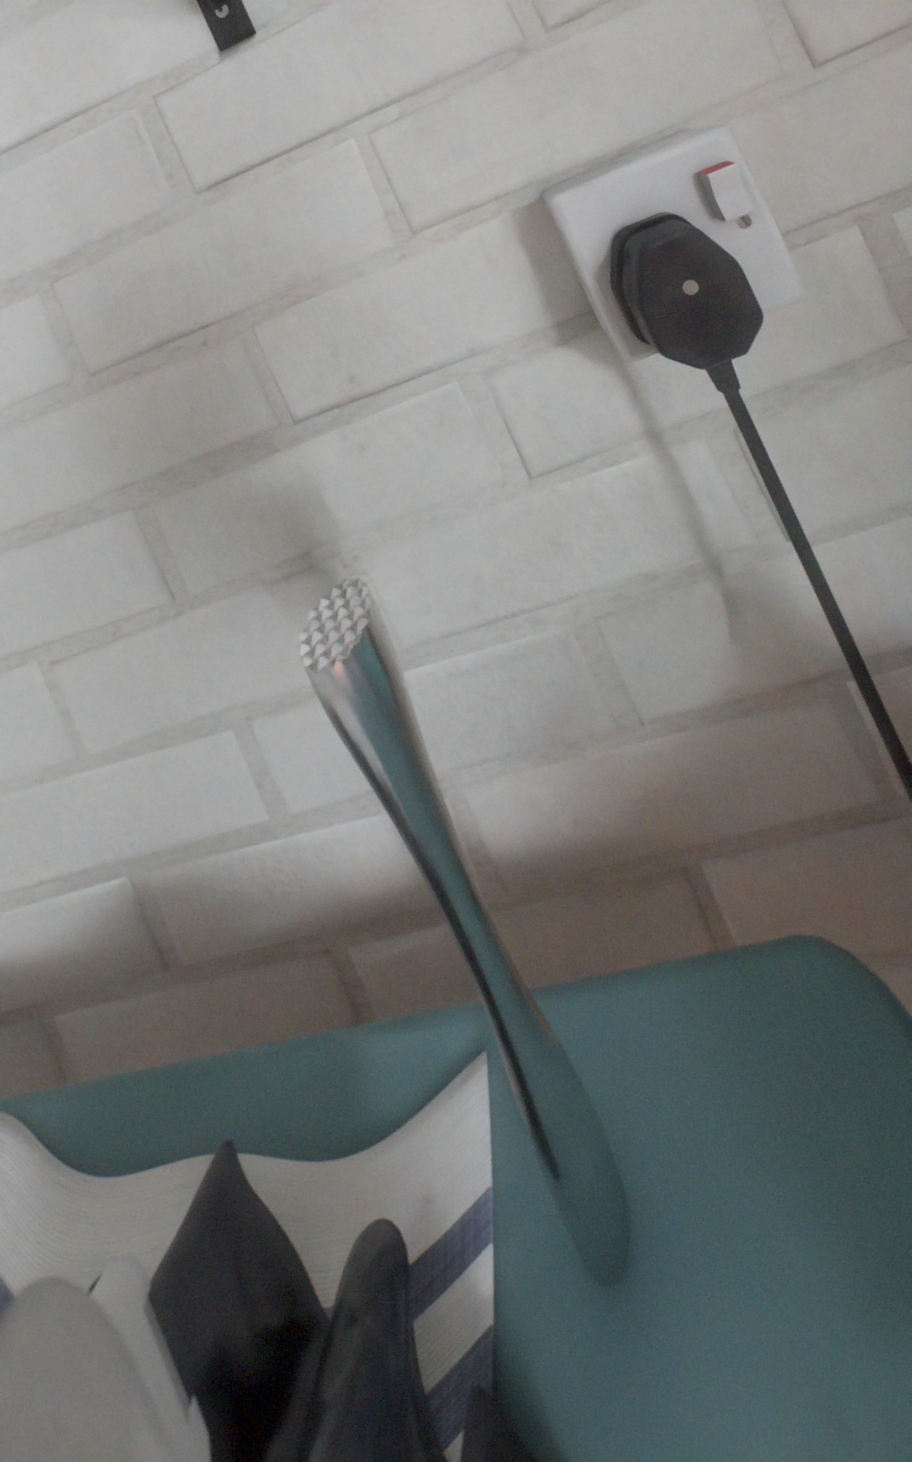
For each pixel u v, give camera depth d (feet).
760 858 0.767
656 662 0.773
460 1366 0.454
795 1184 0.466
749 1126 0.499
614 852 0.795
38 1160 0.669
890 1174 0.454
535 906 0.819
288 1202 0.564
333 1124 0.601
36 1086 0.951
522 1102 0.468
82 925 0.928
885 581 0.728
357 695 0.458
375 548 0.830
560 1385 0.433
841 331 0.725
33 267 0.890
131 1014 0.919
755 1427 0.393
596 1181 0.465
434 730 0.823
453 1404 0.441
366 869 0.852
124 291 0.864
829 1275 0.429
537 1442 0.418
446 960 0.834
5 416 0.913
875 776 0.747
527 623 0.805
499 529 0.799
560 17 0.753
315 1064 0.648
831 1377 0.398
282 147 0.814
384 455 0.821
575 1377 0.433
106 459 0.883
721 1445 0.393
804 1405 0.393
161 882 0.903
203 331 0.857
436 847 0.474
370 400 0.824
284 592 0.847
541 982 0.815
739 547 0.756
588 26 0.758
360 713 0.457
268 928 0.879
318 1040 0.668
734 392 0.578
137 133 0.854
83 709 0.904
